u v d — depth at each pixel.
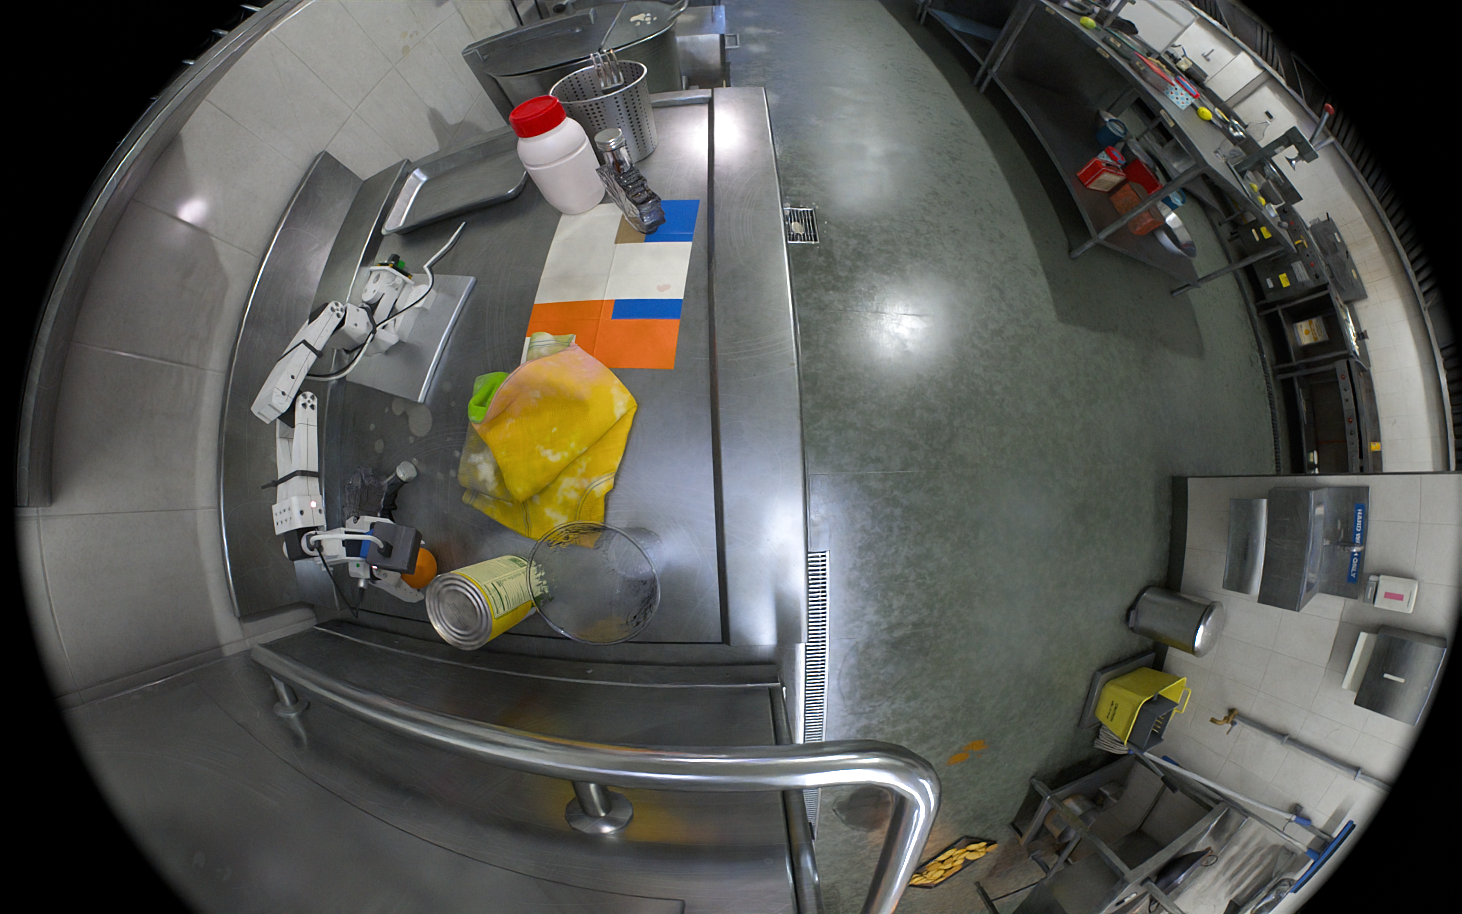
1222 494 0.925
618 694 0.306
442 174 0.371
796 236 1.325
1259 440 1.231
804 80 1.231
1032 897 0.748
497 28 0.402
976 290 1.231
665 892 0.102
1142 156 0.922
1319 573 0.371
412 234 0.371
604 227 0.370
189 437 0.173
